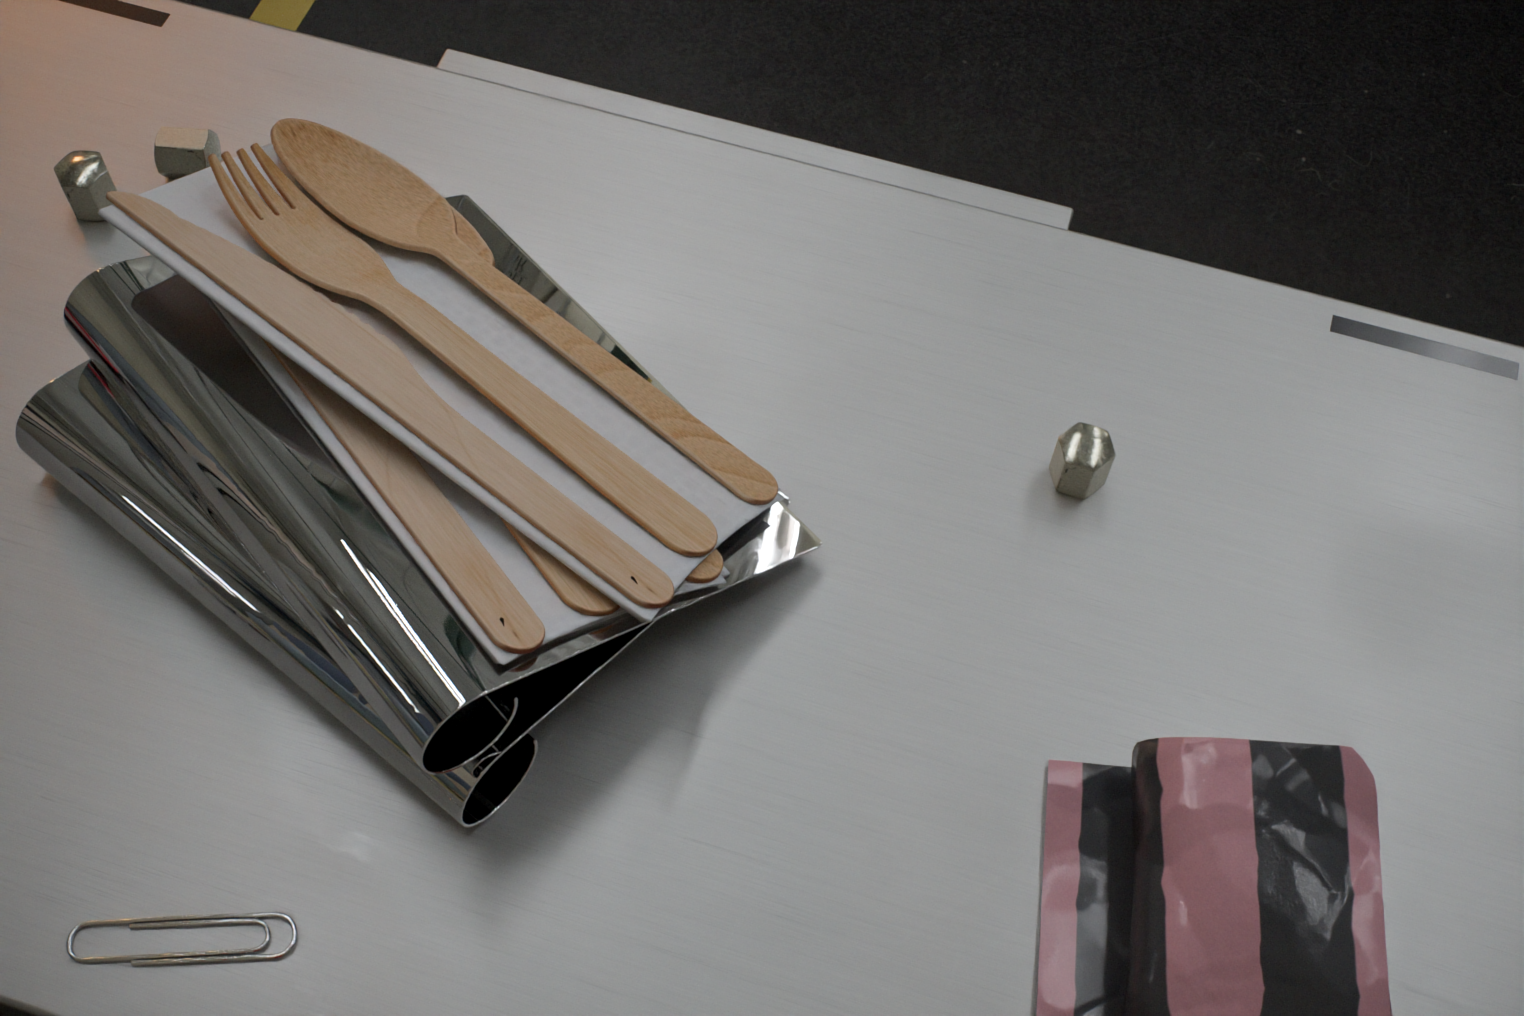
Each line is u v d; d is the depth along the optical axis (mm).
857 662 410
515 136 492
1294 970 355
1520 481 439
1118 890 382
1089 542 428
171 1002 367
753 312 462
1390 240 1507
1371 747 401
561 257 470
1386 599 421
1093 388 451
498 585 368
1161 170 1544
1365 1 1656
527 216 477
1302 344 459
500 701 368
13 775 393
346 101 498
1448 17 1646
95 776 393
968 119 1571
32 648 409
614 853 385
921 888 382
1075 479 427
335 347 391
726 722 402
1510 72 1611
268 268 402
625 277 467
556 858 385
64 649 409
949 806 392
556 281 466
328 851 385
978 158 1548
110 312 403
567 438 397
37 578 418
